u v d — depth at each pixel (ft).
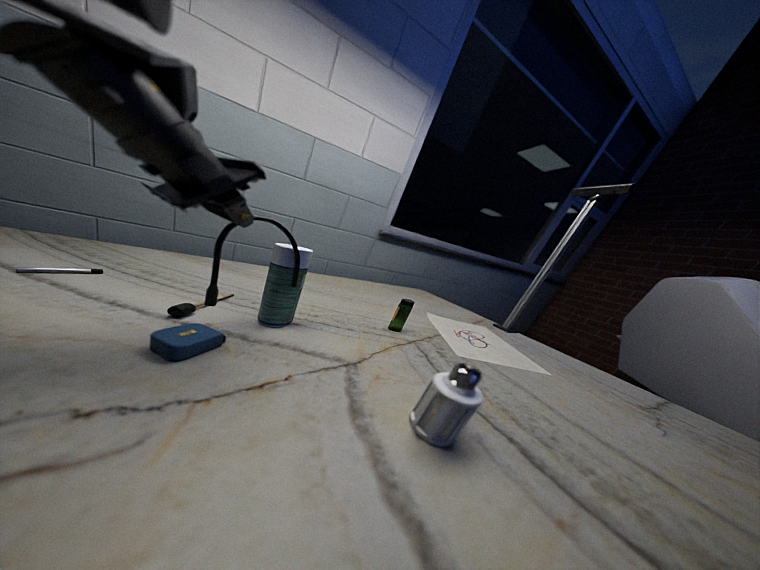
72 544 0.346
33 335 0.756
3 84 1.825
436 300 3.286
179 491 0.440
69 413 0.536
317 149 2.812
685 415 1.345
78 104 0.482
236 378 0.779
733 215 4.272
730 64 4.673
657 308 2.926
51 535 0.350
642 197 5.419
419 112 3.038
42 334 0.770
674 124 5.043
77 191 2.243
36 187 2.136
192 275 1.786
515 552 0.470
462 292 5.080
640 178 5.515
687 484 0.781
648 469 0.810
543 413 1.010
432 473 0.601
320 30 2.337
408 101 2.930
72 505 0.387
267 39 2.232
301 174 2.874
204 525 0.401
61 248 1.692
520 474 0.662
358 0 2.336
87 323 0.885
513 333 2.381
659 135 5.058
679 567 0.514
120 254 1.891
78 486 0.413
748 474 0.919
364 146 2.987
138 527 0.380
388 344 1.356
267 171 2.731
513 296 5.893
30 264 1.293
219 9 2.042
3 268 1.170
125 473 0.448
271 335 1.132
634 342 3.303
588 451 0.830
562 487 0.652
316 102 2.596
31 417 0.508
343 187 3.130
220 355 0.882
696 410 2.458
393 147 3.124
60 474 0.424
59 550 0.338
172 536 0.379
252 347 0.988
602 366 5.421
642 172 5.433
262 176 0.705
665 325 2.805
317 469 0.542
